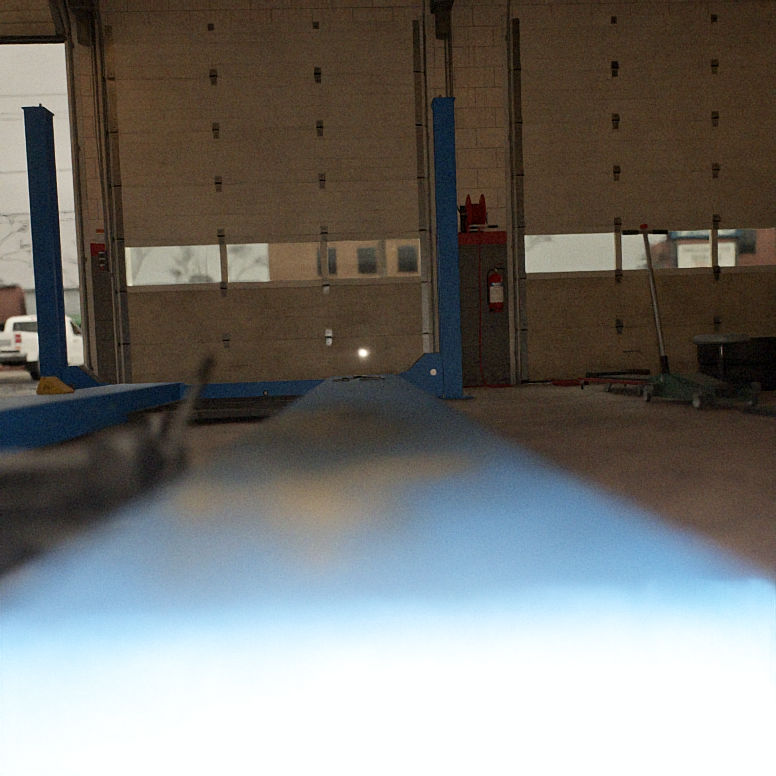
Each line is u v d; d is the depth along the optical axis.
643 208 6.502
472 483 0.772
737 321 6.602
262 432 1.384
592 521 0.585
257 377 6.435
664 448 2.213
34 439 2.613
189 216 6.338
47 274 4.766
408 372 4.922
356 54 6.316
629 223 6.510
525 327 6.511
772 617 0.369
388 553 0.513
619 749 0.254
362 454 1.028
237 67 6.279
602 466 1.924
